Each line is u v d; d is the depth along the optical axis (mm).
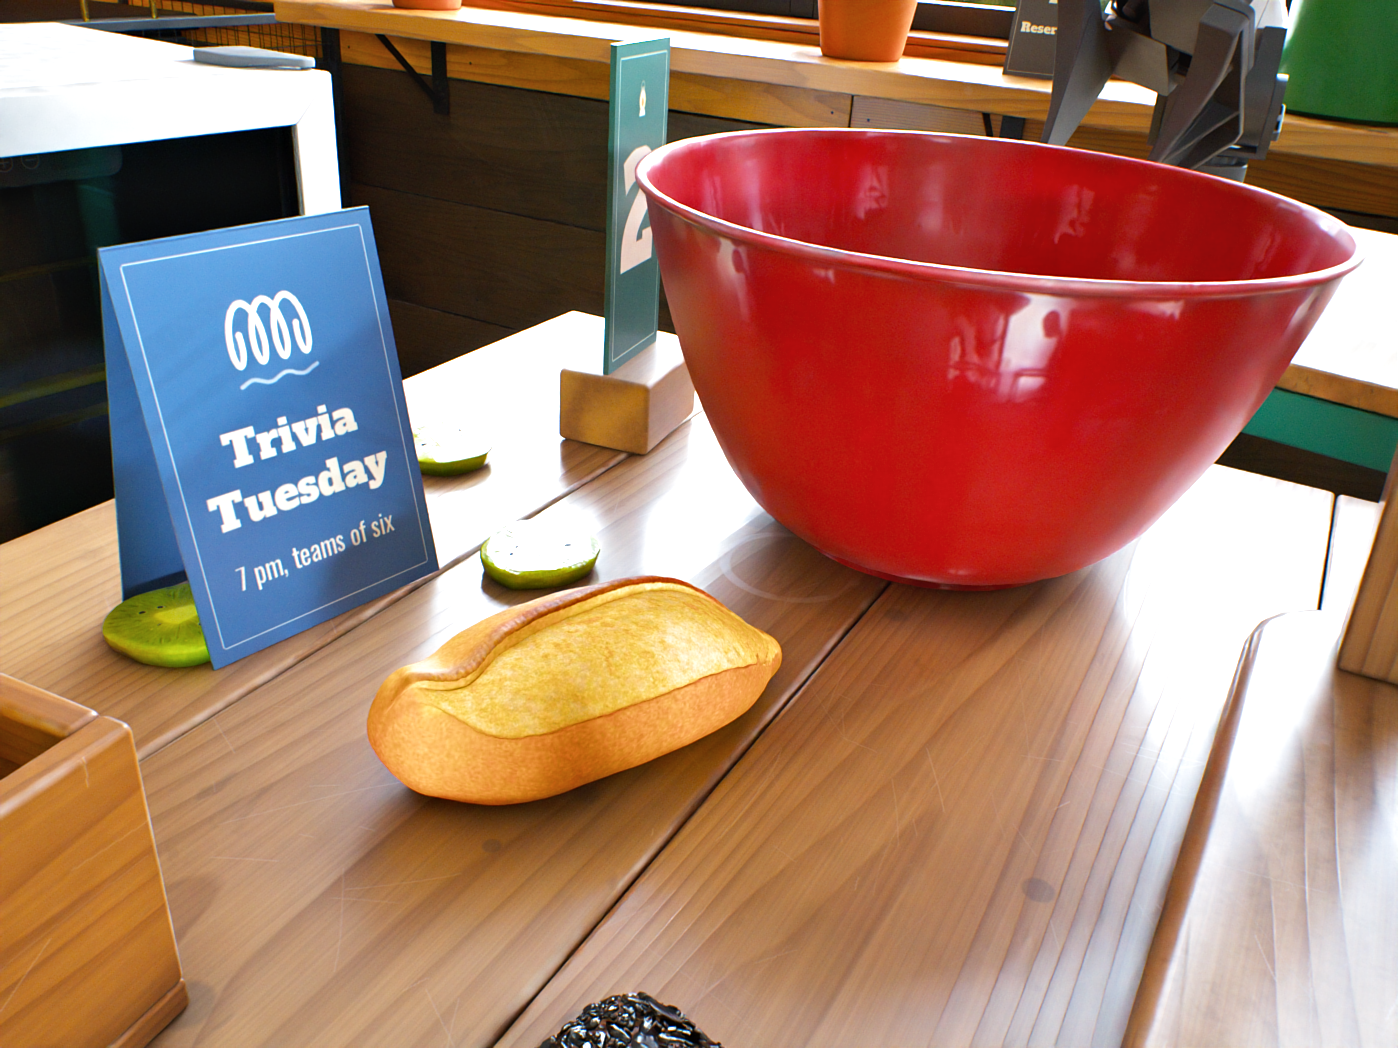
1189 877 304
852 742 390
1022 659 442
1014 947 315
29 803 223
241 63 996
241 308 394
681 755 379
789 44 1726
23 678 394
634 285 583
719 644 370
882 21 1537
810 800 363
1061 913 327
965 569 449
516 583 461
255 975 292
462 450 558
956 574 454
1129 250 569
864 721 401
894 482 416
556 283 2157
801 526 470
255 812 344
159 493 422
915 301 365
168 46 1101
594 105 1975
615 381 573
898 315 370
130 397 391
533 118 2044
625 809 355
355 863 328
